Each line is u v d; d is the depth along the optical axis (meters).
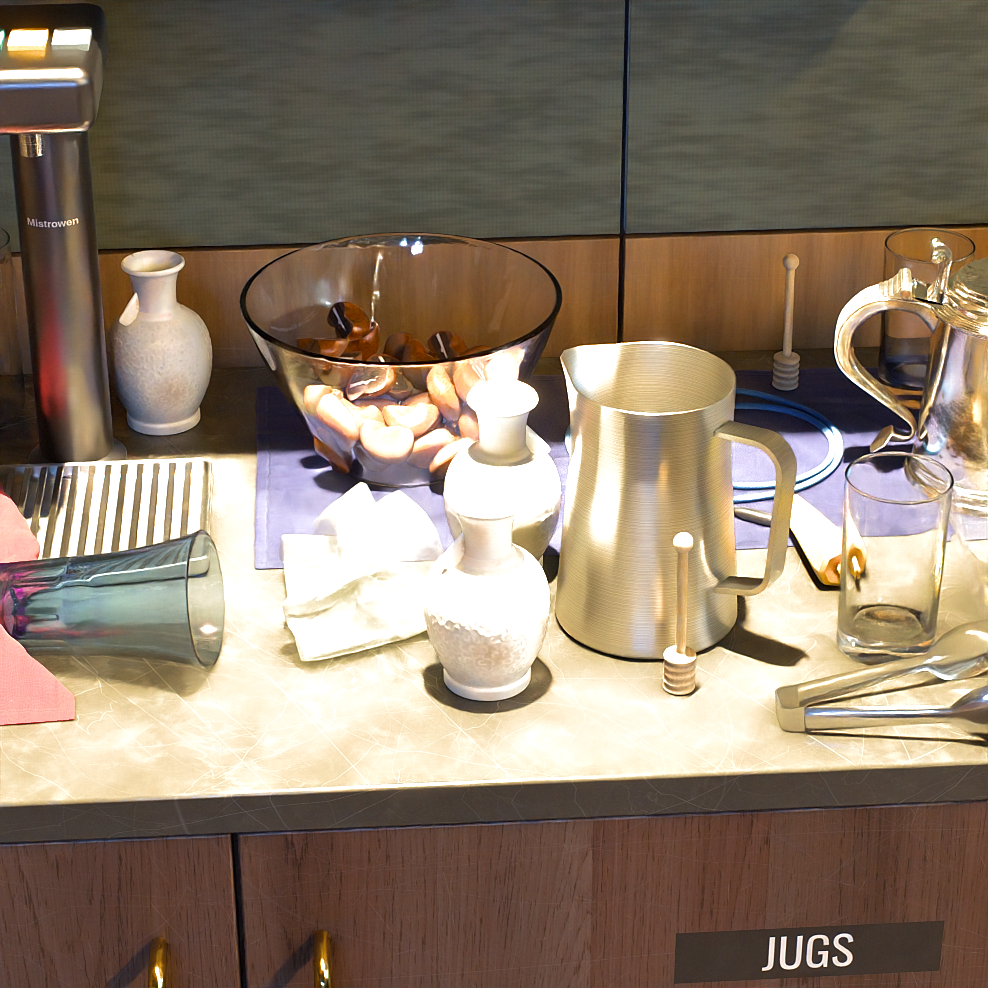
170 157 1.938
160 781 1.522
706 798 1.538
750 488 1.838
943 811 1.563
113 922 1.558
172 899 1.553
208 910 1.559
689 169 1.974
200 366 1.896
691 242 2.003
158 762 1.540
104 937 1.563
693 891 1.579
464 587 1.559
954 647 1.615
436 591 1.571
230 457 1.886
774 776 1.534
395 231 1.981
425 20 1.902
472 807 1.529
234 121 1.928
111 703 1.597
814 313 2.041
